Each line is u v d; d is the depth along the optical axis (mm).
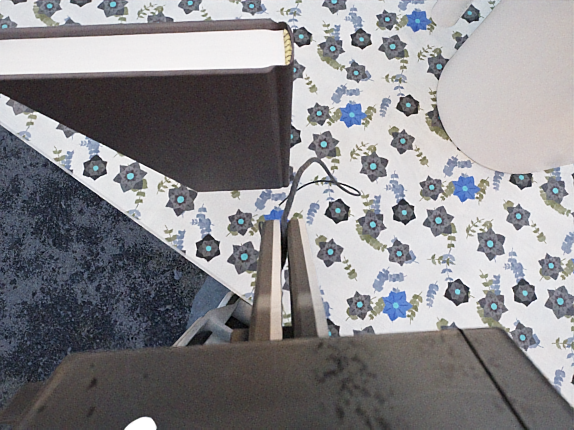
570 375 291
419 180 318
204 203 306
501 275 305
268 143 158
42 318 961
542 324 298
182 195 306
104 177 306
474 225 312
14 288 973
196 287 994
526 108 226
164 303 982
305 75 334
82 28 90
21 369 934
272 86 100
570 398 287
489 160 304
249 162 196
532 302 301
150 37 94
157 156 172
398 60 341
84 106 106
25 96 97
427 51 344
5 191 1023
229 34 95
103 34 93
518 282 304
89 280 985
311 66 336
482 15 355
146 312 975
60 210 1019
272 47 95
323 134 323
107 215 1022
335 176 316
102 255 1000
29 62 91
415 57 343
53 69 91
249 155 179
